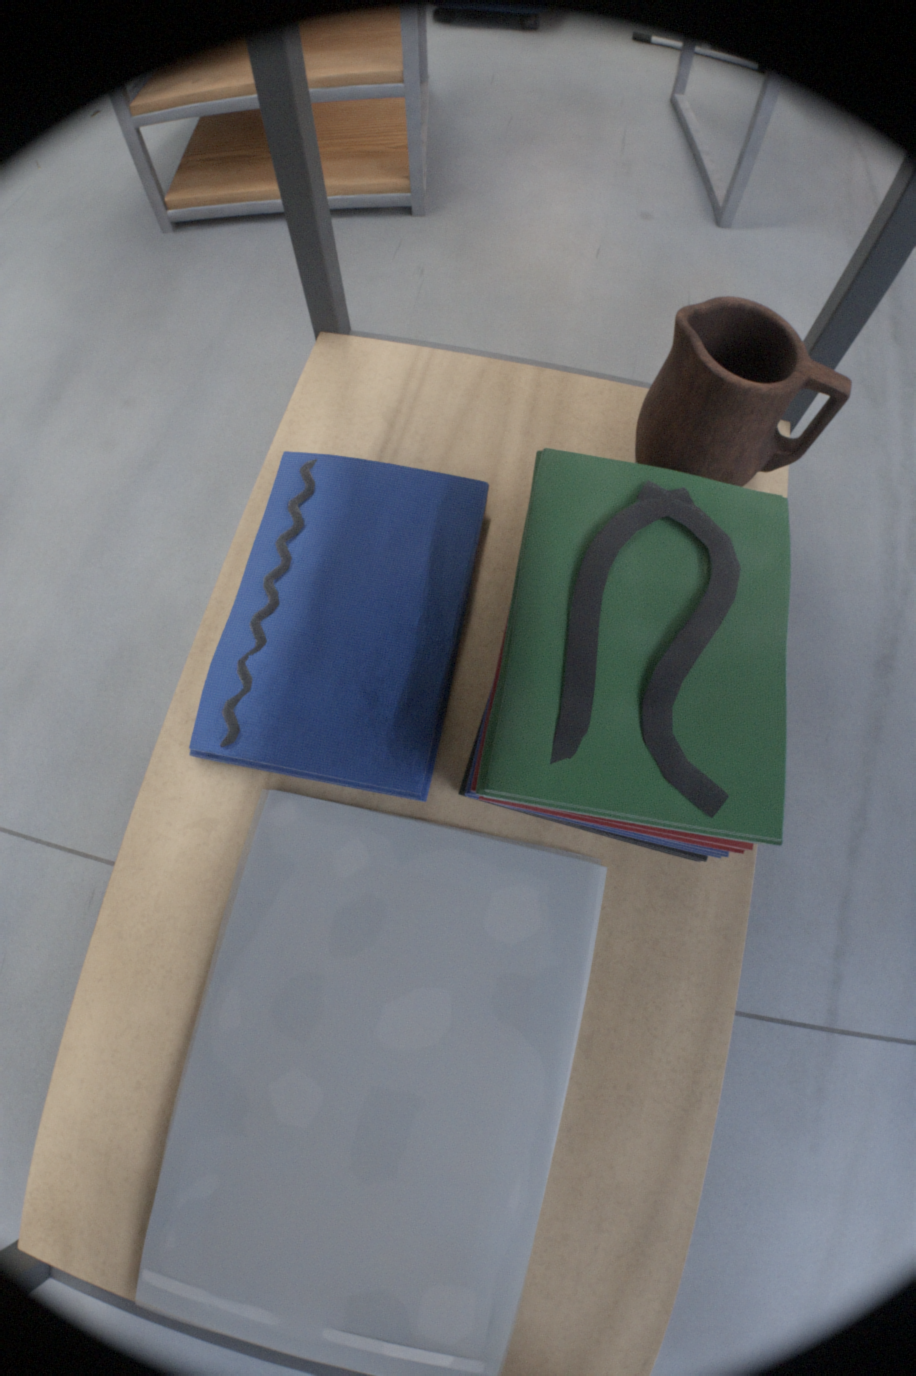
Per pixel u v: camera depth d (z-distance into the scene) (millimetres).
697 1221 617
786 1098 652
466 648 592
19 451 883
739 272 991
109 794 742
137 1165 467
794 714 774
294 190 533
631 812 434
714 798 434
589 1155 475
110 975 510
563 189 1047
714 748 444
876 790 748
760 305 492
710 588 474
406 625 562
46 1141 470
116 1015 501
